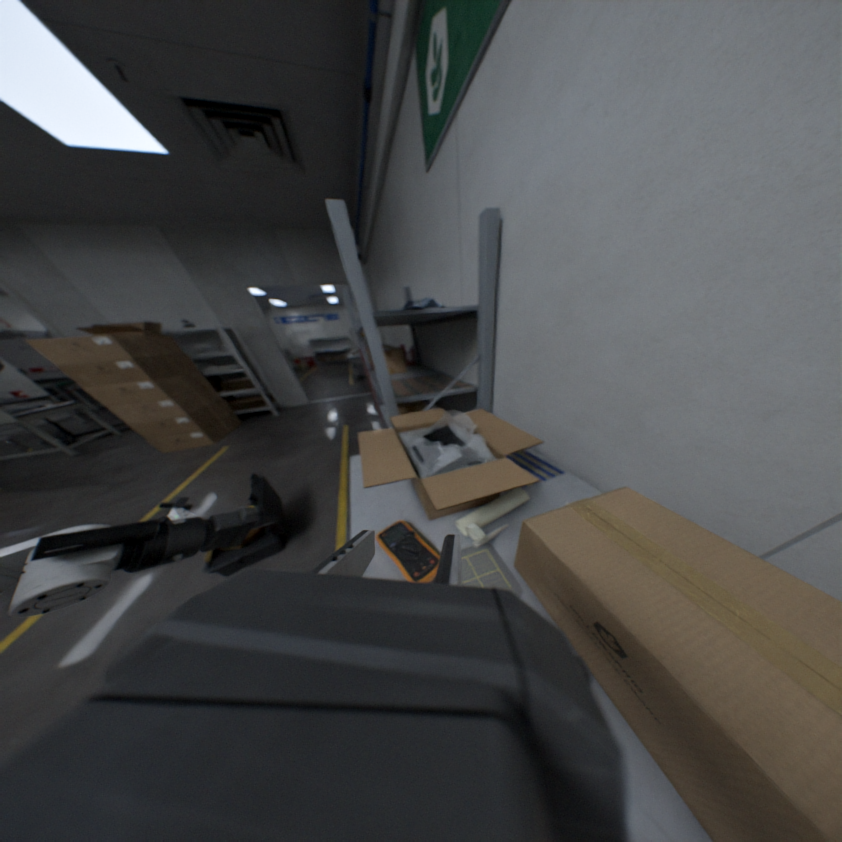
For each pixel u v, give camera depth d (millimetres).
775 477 351
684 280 374
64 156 1597
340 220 571
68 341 1862
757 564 266
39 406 2642
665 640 211
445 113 760
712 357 372
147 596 1059
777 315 305
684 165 337
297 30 1058
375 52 1075
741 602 233
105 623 965
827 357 282
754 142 281
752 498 381
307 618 55
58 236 2351
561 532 327
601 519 342
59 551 272
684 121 325
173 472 2143
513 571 454
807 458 318
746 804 166
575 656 55
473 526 489
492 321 846
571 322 584
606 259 468
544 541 316
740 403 360
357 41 1117
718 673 190
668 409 450
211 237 2666
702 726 179
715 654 200
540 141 514
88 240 2420
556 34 427
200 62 1144
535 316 686
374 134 1404
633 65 352
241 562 1110
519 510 601
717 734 169
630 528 324
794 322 295
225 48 1099
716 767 179
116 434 3202
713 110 301
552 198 529
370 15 863
